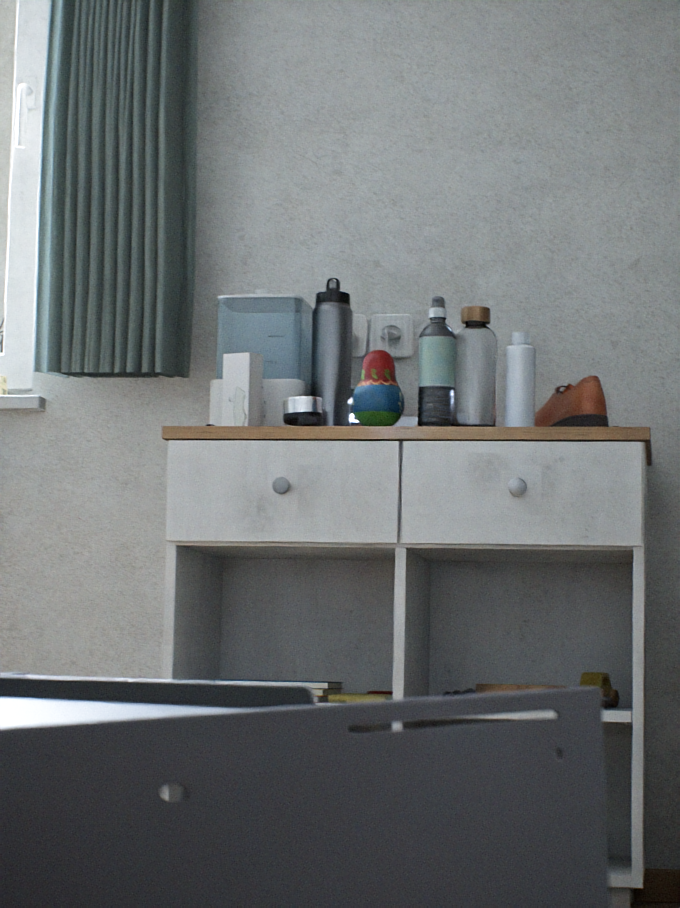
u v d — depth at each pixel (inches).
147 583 148.39
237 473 132.16
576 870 34.15
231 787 30.28
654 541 142.87
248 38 151.93
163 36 147.30
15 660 149.32
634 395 144.27
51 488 150.38
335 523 130.75
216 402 139.70
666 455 143.42
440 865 32.46
